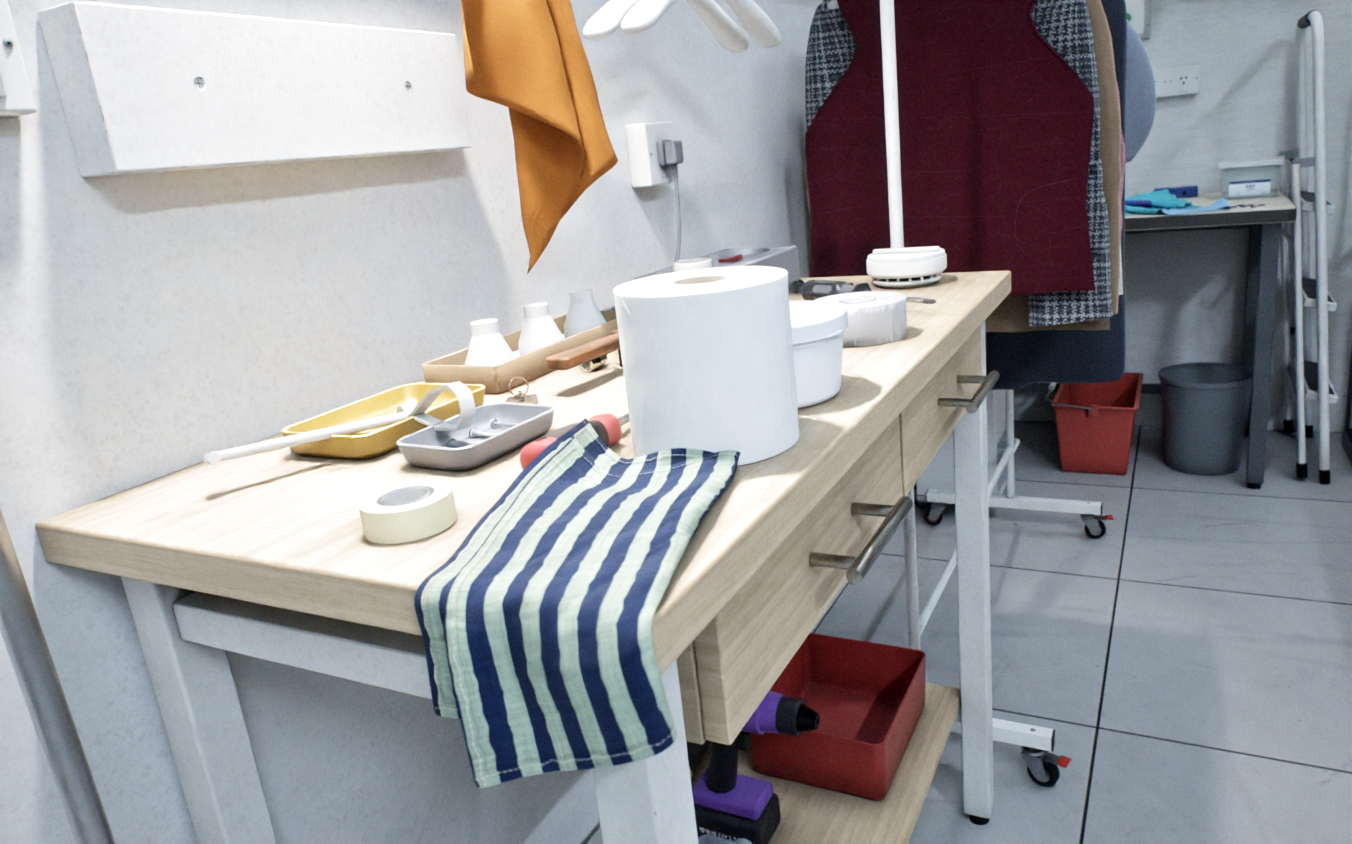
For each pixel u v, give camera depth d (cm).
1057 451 300.6
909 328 95.8
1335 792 143.4
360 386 89.6
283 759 83.2
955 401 98.0
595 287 125.1
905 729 127.5
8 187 62.2
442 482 57.1
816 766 122.6
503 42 89.2
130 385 69.9
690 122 147.5
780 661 61.0
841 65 167.7
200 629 65.2
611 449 66.4
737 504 53.6
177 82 67.7
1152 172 293.5
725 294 57.0
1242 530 232.5
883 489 81.4
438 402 83.4
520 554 48.5
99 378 67.9
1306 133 267.4
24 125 62.9
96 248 67.4
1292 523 233.3
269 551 54.3
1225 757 153.6
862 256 172.0
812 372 70.3
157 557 58.0
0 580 52.2
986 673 136.4
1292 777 147.5
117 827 70.2
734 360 58.2
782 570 60.8
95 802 56.6
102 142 63.9
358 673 58.1
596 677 41.5
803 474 57.6
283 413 82.0
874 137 164.6
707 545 48.5
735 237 163.8
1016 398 333.2
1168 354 306.3
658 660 41.8
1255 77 274.4
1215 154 284.4
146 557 58.6
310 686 85.6
